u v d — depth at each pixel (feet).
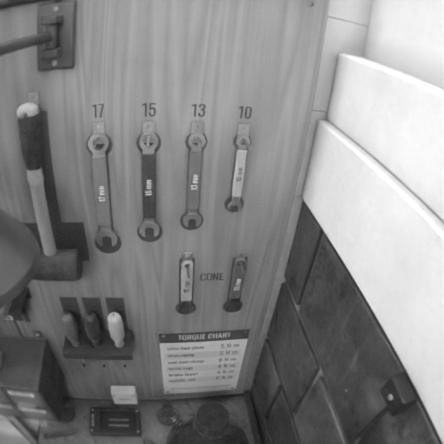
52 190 1.706
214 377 2.961
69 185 1.713
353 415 1.399
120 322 2.138
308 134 1.863
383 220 1.260
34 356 2.179
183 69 1.496
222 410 2.332
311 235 1.971
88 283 2.107
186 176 1.815
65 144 1.584
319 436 1.723
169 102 1.576
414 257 1.074
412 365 1.033
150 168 1.715
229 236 2.085
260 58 1.523
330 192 1.696
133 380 2.819
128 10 1.283
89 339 2.281
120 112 1.556
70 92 1.444
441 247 0.941
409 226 1.103
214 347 2.685
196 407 3.155
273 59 1.534
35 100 1.415
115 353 2.222
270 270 2.303
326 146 1.718
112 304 2.242
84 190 1.748
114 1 1.244
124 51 1.392
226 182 1.877
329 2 1.392
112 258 2.028
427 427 0.903
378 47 1.488
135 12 1.296
